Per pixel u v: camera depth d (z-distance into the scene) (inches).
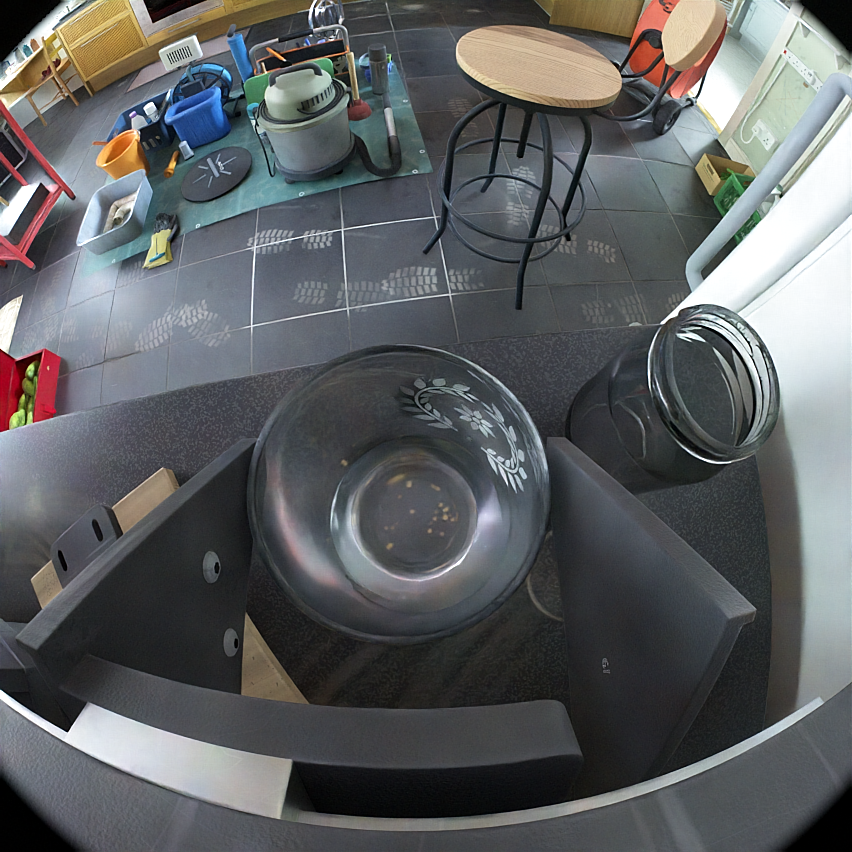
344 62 53.62
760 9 56.18
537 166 55.92
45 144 65.39
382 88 58.48
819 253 8.02
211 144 58.21
